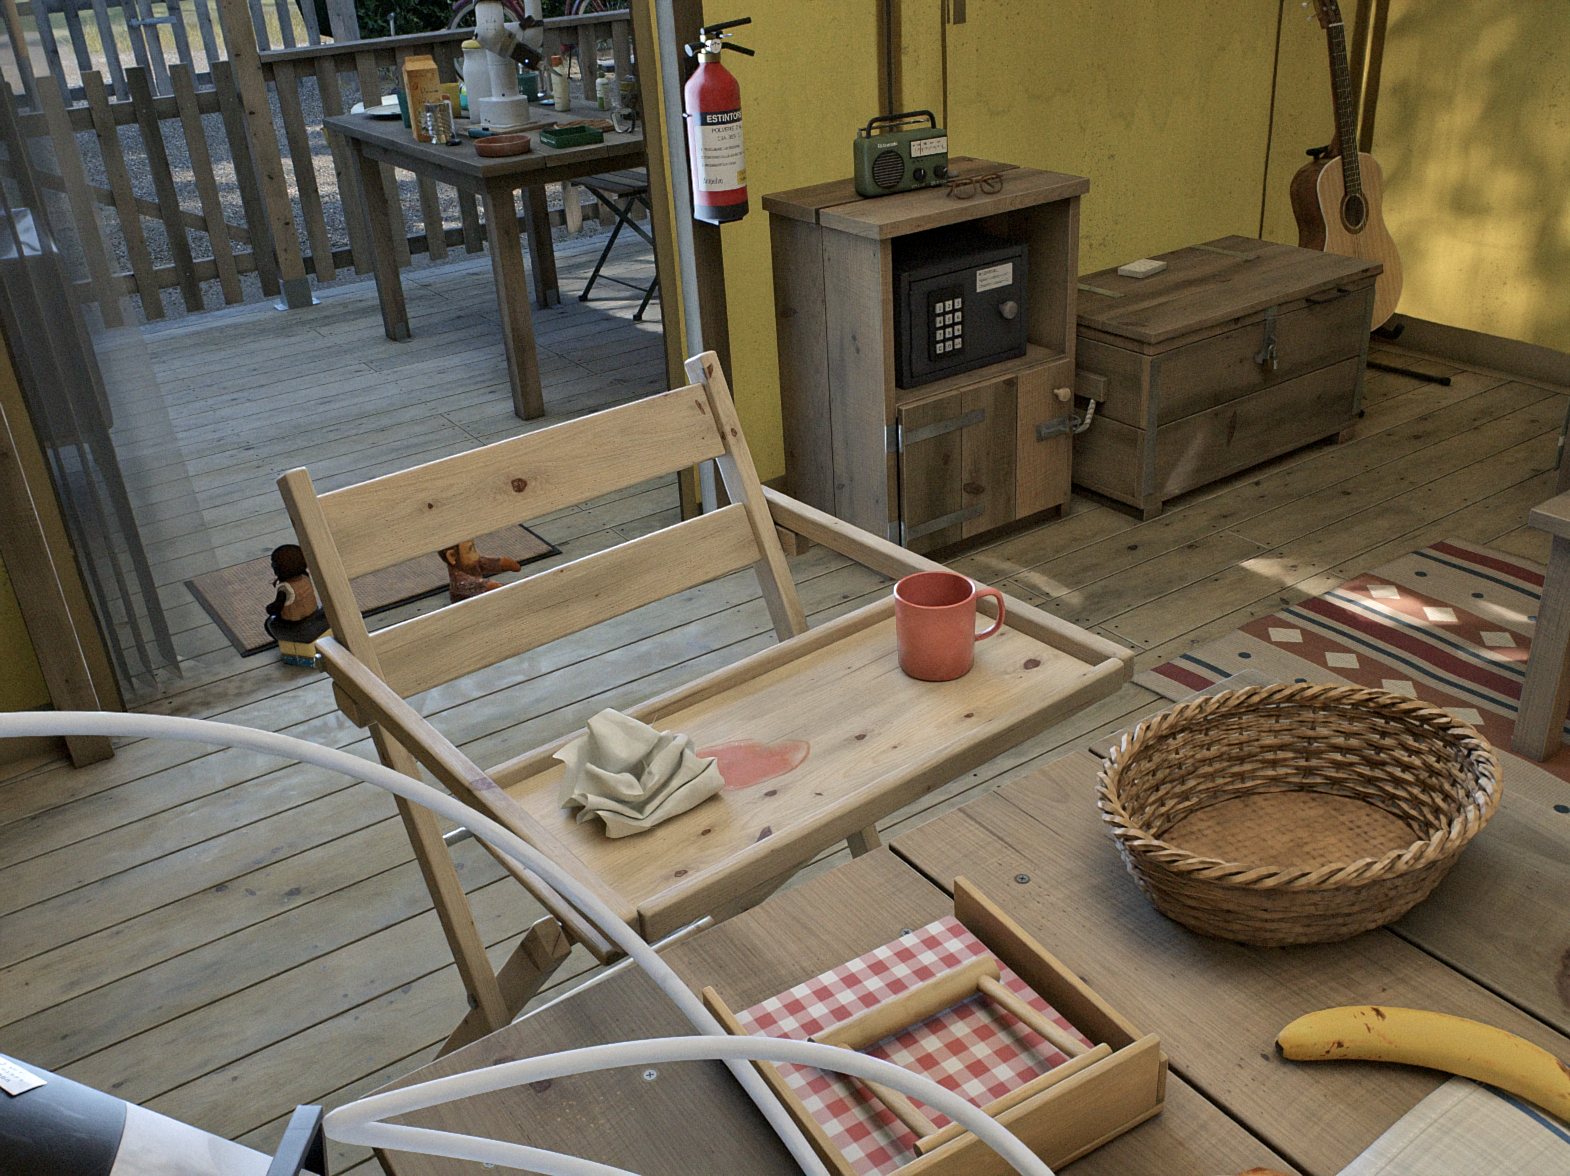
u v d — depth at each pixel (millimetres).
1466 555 3023
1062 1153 759
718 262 3006
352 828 2396
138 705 2813
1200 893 886
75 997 2066
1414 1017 814
